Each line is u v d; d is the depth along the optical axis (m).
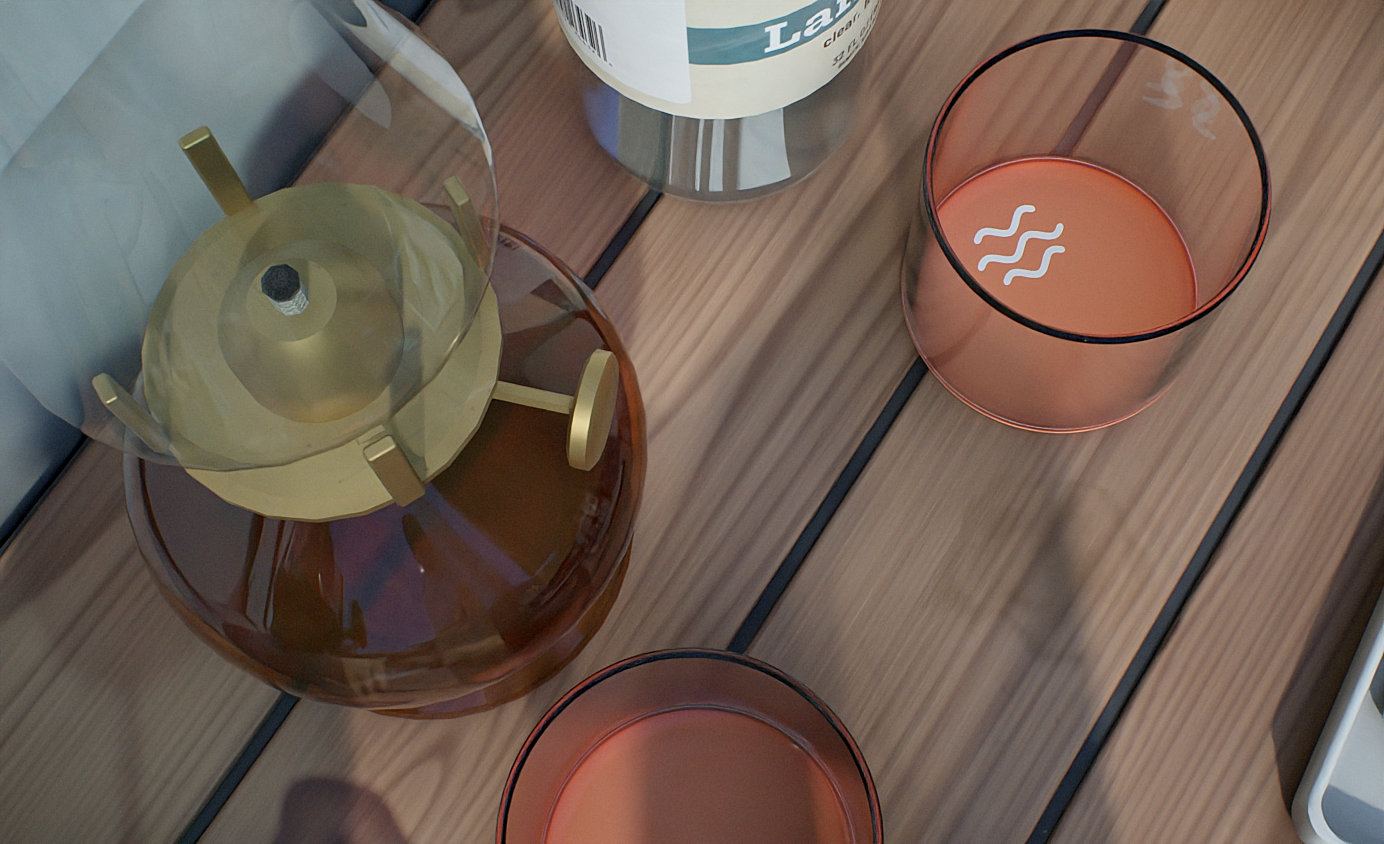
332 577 0.474
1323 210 0.502
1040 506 0.477
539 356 0.495
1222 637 0.465
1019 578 0.471
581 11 0.428
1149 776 0.455
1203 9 0.522
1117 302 0.493
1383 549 0.472
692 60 0.423
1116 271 0.495
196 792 0.457
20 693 0.465
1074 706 0.460
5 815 0.456
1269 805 0.452
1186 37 0.519
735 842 0.449
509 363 0.492
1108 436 0.483
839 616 0.469
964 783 0.455
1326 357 0.492
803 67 0.437
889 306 0.495
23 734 0.462
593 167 0.509
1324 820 0.431
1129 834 0.450
